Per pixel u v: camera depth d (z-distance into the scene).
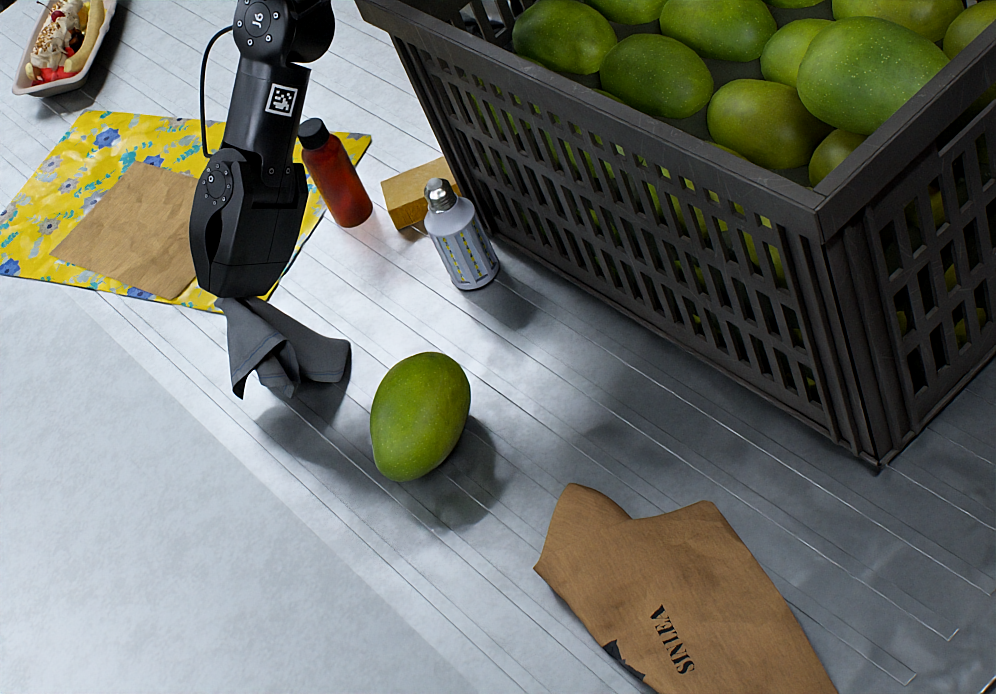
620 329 1.379
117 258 1.738
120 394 1.590
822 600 1.123
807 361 1.154
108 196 1.830
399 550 1.305
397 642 1.244
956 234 1.106
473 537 1.284
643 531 1.195
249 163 1.365
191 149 1.833
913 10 1.233
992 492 1.130
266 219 1.379
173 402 1.543
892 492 1.162
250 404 1.497
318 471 1.402
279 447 1.440
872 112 1.102
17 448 1.620
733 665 1.099
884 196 1.037
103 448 1.554
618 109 1.122
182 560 1.412
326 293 1.566
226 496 1.432
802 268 1.065
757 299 1.152
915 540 1.126
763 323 1.171
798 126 1.195
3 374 1.706
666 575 1.166
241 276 1.385
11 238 1.853
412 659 1.228
